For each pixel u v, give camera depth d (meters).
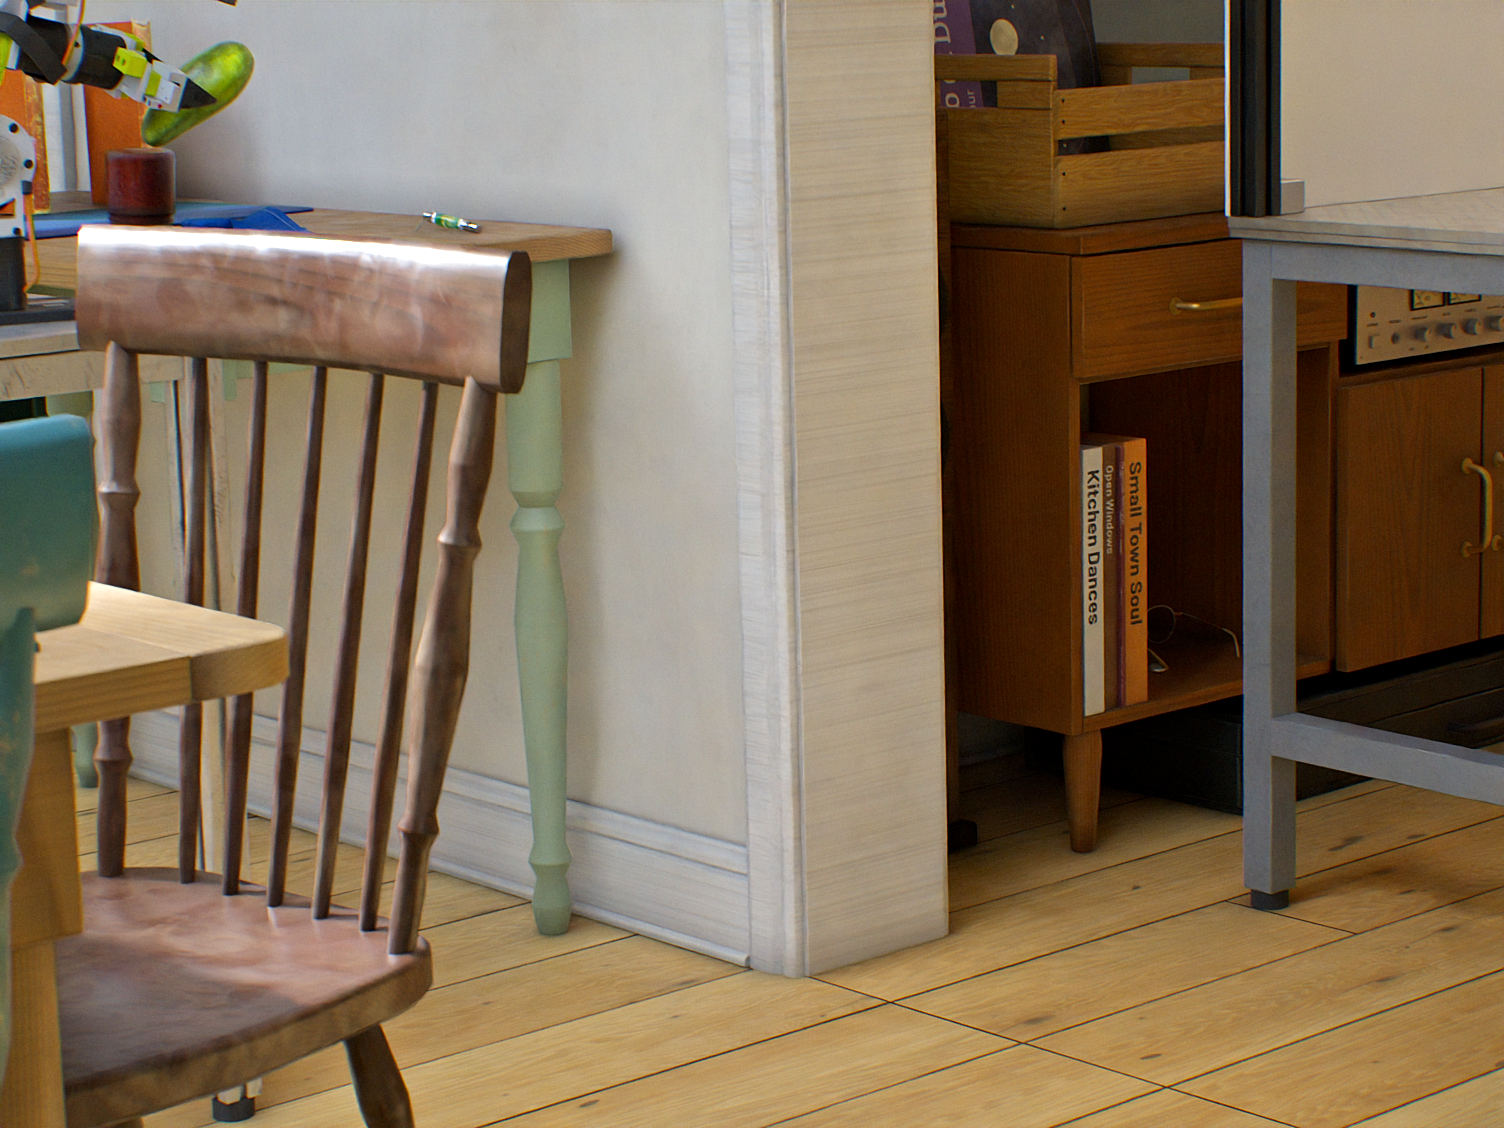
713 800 3.727
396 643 2.230
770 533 3.572
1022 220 4.032
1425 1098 3.222
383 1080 2.193
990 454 4.087
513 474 3.727
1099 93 4.009
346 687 2.271
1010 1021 3.482
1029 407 4.027
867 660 3.648
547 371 3.703
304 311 2.294
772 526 3.570
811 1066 3.360
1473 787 3.589
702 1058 3.392
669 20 3.602
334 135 4.090
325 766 2.278
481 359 2.141
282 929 2.274
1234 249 4.104
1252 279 3.734
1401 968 3.622
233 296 2.335
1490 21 3.971
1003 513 4.084
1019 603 4.085
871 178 3.569
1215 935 3.758
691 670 3.724
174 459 3.142
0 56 3.471
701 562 3.686
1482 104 3.980
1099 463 4.030
